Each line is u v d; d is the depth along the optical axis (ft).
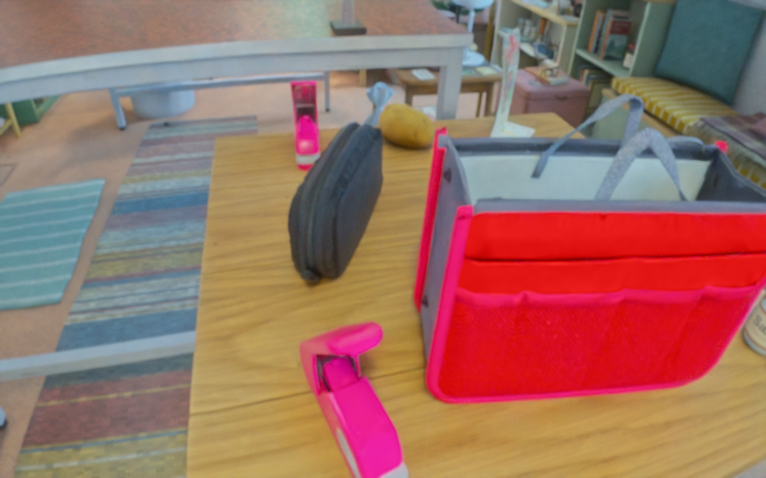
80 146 7.596
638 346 1.070
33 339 4.309
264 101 9.391
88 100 9.260
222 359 1.252
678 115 5.662
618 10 7.524
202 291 1.454
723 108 6.026
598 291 0.970
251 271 1.540
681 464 1.055
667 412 1.174
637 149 0.846
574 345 1.046
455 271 0.911
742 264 0.963
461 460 1.061
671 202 0.874
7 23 2.950
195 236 5.750
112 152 7.449
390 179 2.068
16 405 3.711
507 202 0.844
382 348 1.312
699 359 1.158
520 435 1.117
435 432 1.116
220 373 1.216
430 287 1.211
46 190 6.402
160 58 2.340
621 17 7.500
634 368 1.126
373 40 2.622
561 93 7.336
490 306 0.946
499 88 8.040
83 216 5.933
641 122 6.236
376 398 1.030
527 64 10.632
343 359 1.118
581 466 1.055
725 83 5.980
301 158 2.042
